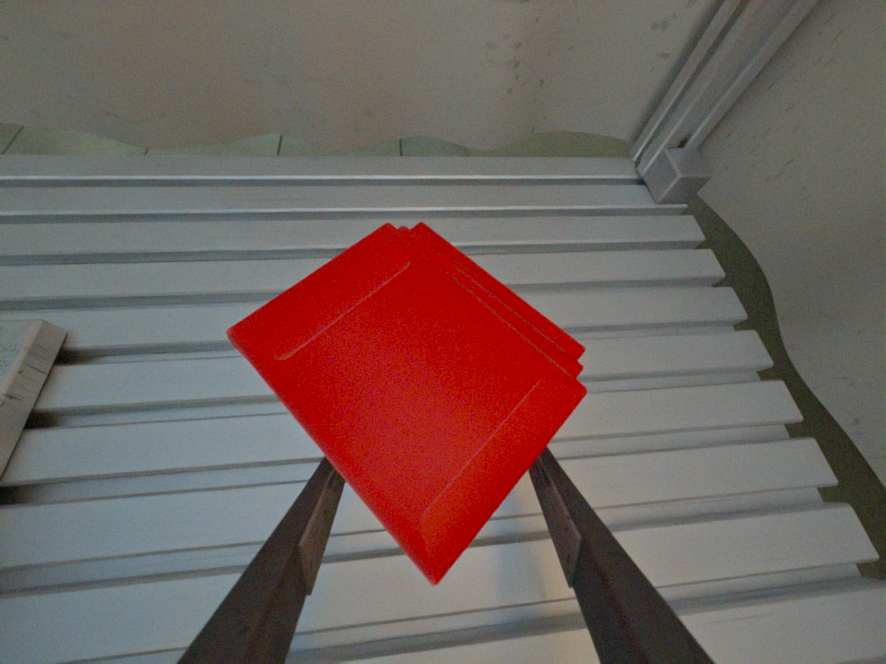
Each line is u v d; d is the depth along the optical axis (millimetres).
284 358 117
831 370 181
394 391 114
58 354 178
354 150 1428
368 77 218
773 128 205
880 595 149
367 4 186
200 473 163
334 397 112
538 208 243
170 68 204
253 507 148
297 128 248
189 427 160
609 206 248
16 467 148
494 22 194
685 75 217
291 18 184
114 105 215
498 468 105
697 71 212
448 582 140
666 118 239
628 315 206
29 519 140
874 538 201
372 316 127
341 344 121
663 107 236
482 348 124
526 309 162
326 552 152
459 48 210
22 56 200
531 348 125
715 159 240
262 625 63
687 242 241
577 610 149
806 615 144
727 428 186
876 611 146
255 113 242
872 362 164
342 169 246
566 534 88
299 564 79
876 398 166
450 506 100
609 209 249
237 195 228
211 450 157
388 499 100
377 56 210
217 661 56
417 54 217
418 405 113
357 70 212
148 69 201
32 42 188
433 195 240
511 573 143
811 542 156
